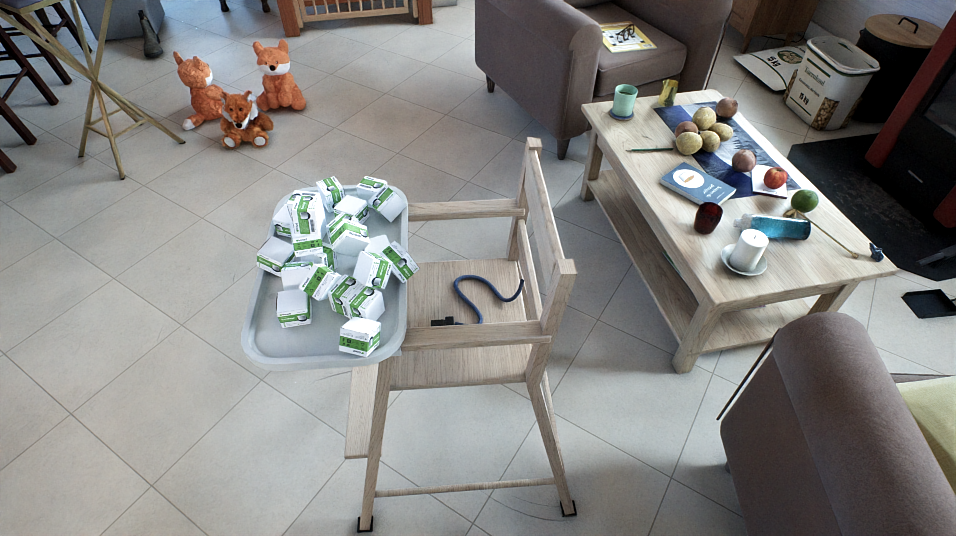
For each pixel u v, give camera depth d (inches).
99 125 106.95
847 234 61.44
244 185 93.86
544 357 39.42
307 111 110.27
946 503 32.41
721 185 66.23
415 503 57.21
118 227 86.57
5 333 72.27
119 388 66.59
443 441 61.94
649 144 73.55
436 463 60.18
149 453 60.91
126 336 71.96
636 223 80.27
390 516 56.30
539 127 106.17
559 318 36.08
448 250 82.97
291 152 100.52
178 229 86.23
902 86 101.14
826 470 37.31
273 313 38.01
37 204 90.49
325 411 64.51
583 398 65.68
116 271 80.01
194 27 138.03
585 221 87.46
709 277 56.95
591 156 84.24
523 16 88.06
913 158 88.18
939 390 42.46
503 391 66.35
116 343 71.18
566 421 63.62
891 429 35.60
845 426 36.92
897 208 89.45
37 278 79.06
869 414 36.52
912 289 77.53
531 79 93.16
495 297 48.19
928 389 42.73
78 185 93.95
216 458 60.53
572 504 55.60
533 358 40.00
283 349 35.94
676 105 80.36
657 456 60.69
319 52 128.22
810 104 105.32
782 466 43.54
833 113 102.58
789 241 60.65
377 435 44.06
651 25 98.64
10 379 67.42
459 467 59.87
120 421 63.57
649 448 61.34
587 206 89.99
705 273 57.34
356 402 51.45
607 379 67.48
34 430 62.76
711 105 80.38
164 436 62.31
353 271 40.75
